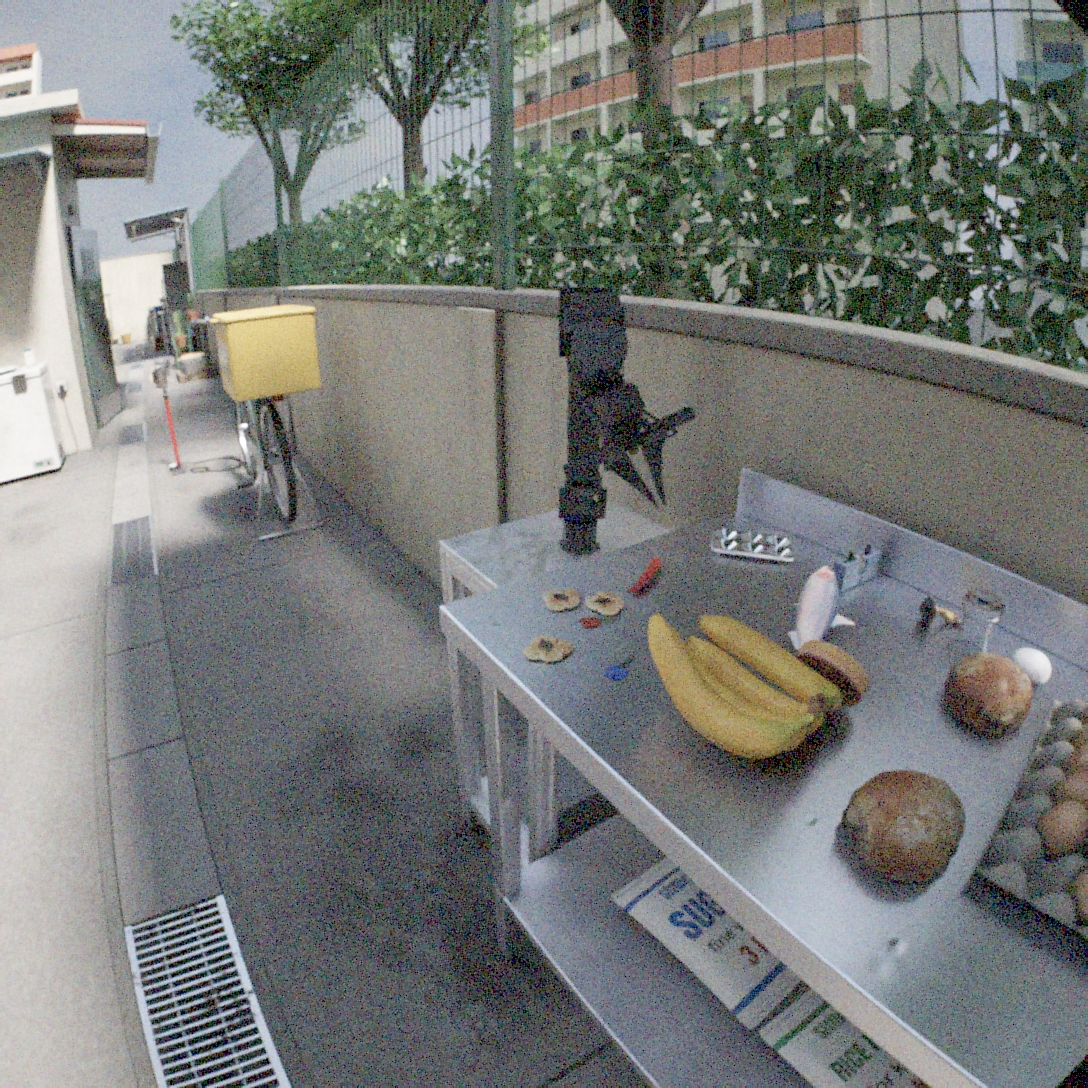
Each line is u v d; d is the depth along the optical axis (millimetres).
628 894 981
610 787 536
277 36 10812
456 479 2159
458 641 763
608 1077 898
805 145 1572
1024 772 452
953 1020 284
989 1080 237
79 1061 800
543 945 929
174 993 1000
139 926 1128
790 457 1004
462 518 2194
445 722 1824
